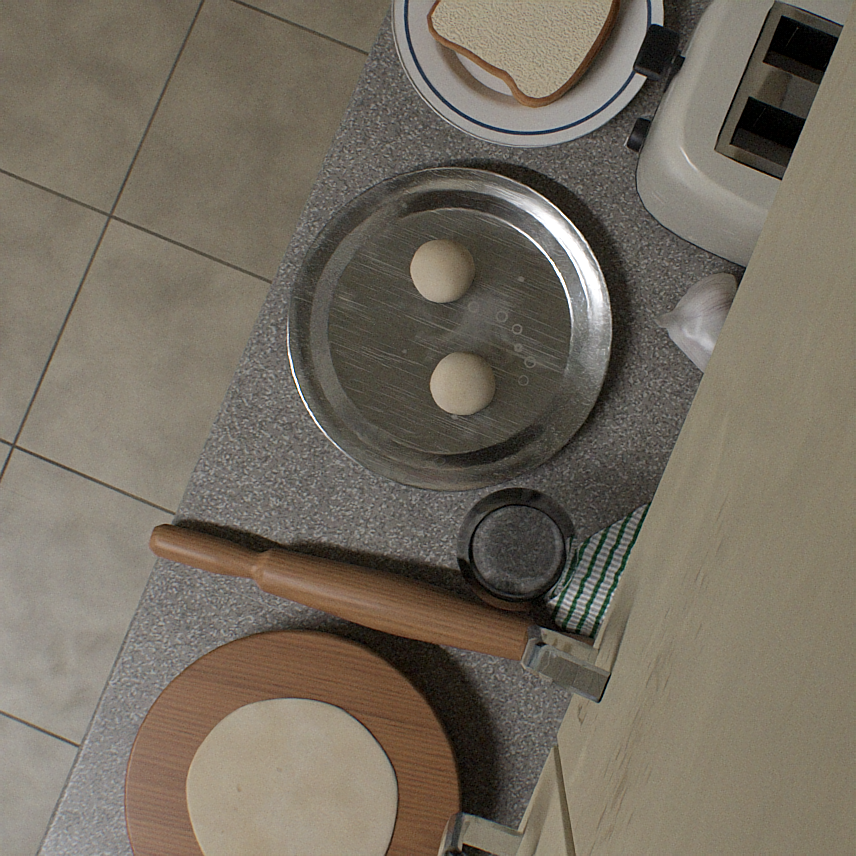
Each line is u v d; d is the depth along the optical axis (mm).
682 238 1351
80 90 2294
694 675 461
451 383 1323
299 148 2290
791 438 462
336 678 1307
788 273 642
